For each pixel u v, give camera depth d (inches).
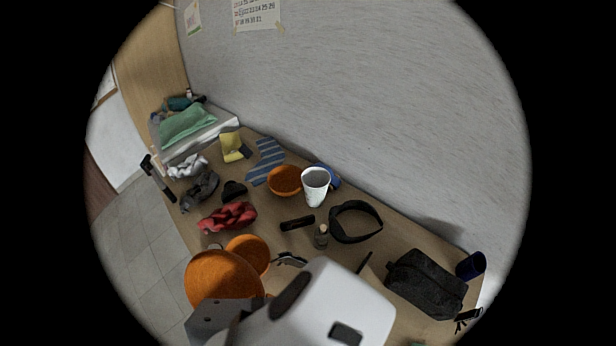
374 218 19.72
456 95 9.82
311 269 3.33
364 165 20.57
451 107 10.63
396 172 17.95
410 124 14.03
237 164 26.31
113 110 46.09
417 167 15.82
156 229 51.74
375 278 14.97
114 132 50.84
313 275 3.03
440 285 10.88
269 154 27.51
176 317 31.88
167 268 42.39
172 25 29.92
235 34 21.05
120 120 51.67
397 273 12.90
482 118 9.04
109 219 50.62
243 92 28.71
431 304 9.96
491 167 10.04
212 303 5.05
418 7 7.56
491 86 7.18
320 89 18.40
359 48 12.93
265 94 25.11
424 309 11.19
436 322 10.57
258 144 29.47
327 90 17.90
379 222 18.46
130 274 36.84
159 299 34.34
